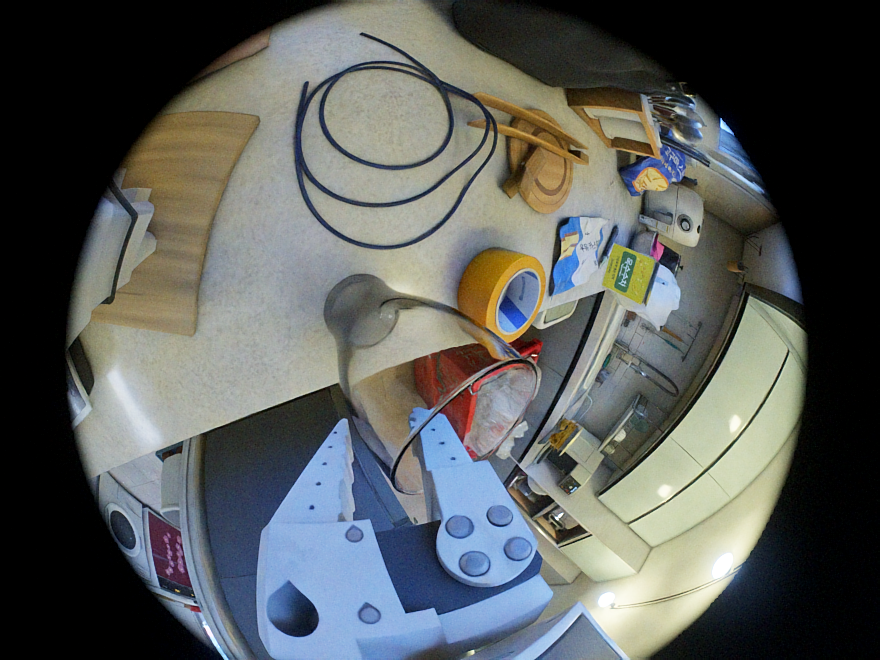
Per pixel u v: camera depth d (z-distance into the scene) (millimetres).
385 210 158
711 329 604
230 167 66
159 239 53
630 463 1113
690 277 654
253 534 488
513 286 289
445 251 212
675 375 883
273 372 172
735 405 364
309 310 168
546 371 1156
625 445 1289
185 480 496
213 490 564
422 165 149
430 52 67
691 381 779
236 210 92
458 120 133
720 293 494
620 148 222
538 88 125
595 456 1323
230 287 117
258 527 520
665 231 468
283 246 129
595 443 1415
